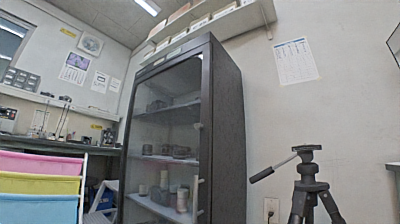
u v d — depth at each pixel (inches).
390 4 17.45
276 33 31.93
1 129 26.64
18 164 16.22
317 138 22.19
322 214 18.30
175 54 25.70
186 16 45.11
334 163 19.54
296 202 10.43
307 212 9.75
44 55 45.86
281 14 32.24
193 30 37.66
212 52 21.58
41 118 42.63
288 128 25.69
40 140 27.69
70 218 18.06
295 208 10.18
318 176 20.47
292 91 26.87
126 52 83.53
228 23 34.56
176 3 56.82
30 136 37.14
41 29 44.32
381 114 16.79
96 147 40.42
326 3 25.72
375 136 16.75
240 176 23.75
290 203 21.73
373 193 14.96
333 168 19.43
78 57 58.72
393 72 16.49
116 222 26.03
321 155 21.10
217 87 20.83
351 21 21.97
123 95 75.56
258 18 32.18
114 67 75.82
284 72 28.69
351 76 20.72
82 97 59.44
